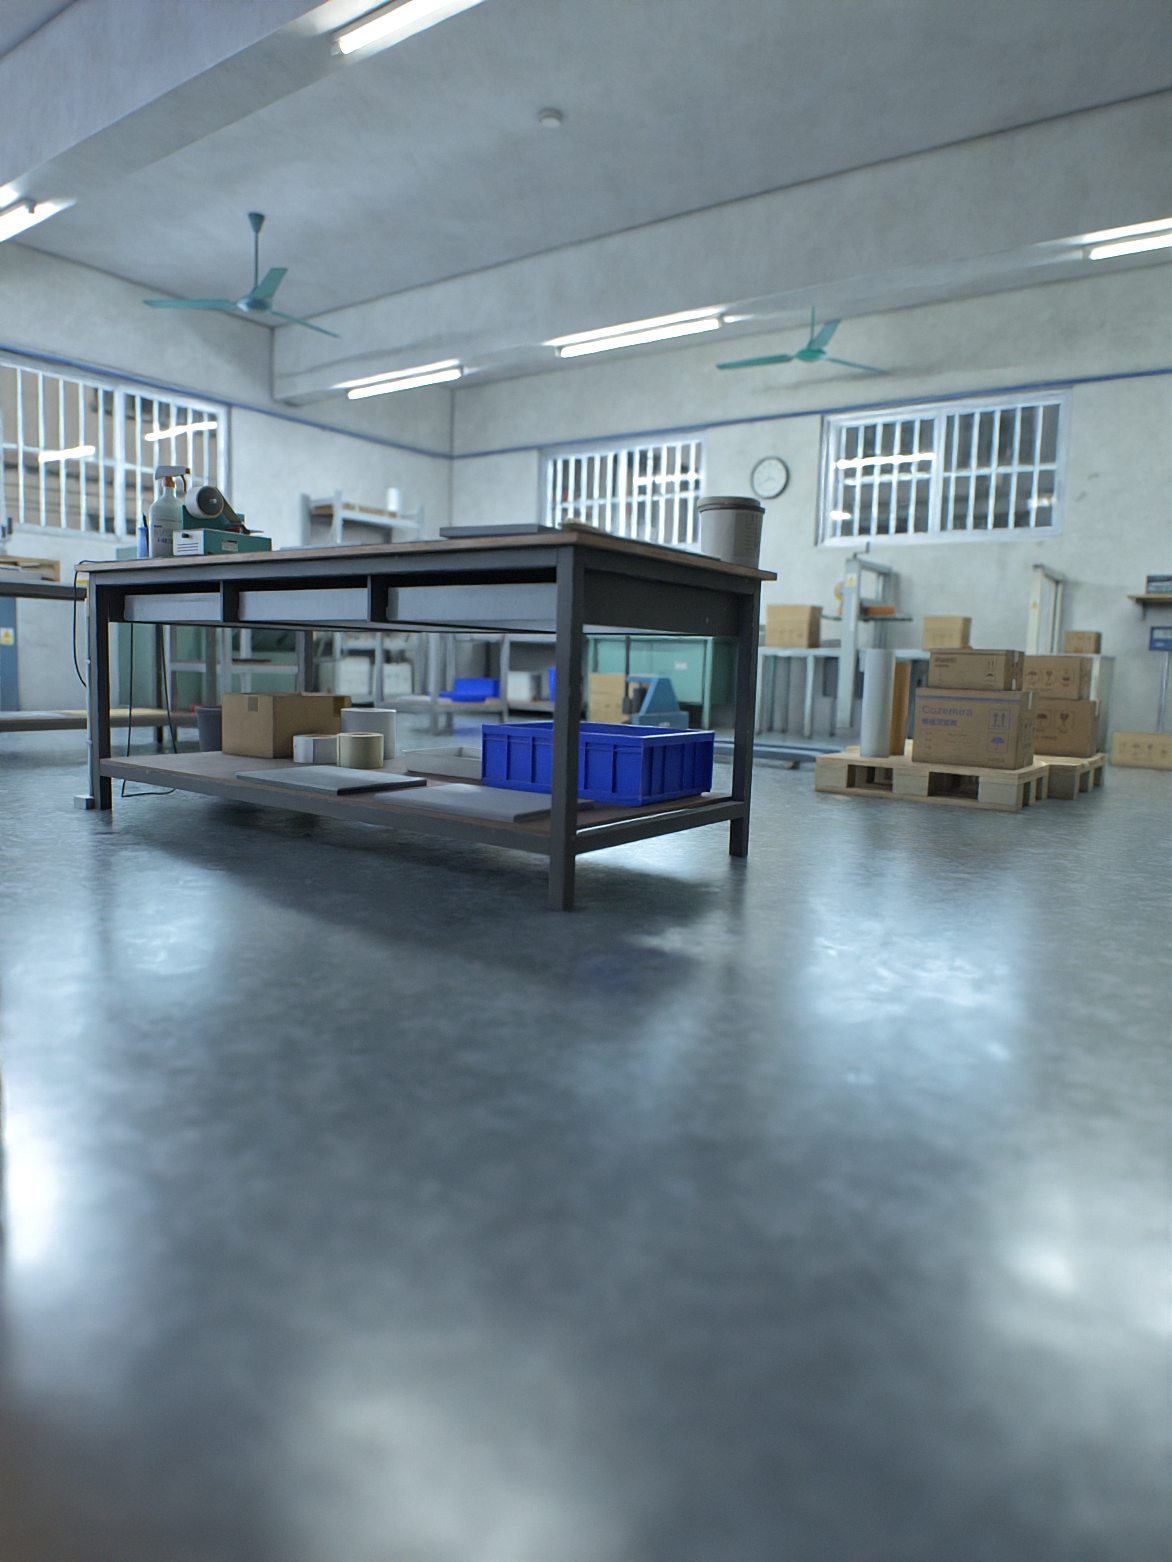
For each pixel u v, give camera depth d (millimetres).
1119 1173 1004
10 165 4358
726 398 8044
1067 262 6241
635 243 5996
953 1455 631
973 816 3517
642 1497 593
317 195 5678
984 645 7008
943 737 3907
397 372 7262
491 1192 936
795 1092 1180
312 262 6673
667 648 7882
